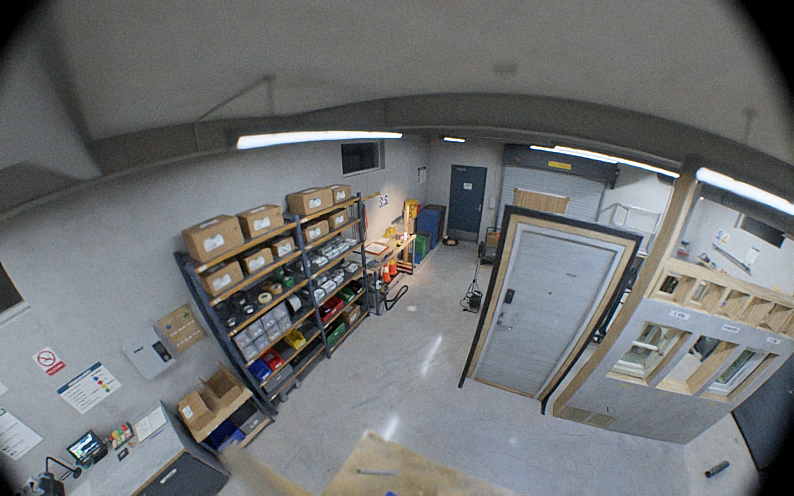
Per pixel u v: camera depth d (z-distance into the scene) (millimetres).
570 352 1797
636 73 427
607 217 4079
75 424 704
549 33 401
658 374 1195
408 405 2383
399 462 1209
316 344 2851
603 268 1424
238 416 2030
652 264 1092
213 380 1787
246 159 1833
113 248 1024
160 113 839
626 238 1223
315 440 1999
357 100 1620
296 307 2327
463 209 6042
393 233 4573
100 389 927
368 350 3139
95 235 900
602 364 1486
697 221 2767
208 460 1338
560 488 1324
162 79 496
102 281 975
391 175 4271
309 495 759
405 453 1262
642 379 1352
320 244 3025
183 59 431
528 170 4642
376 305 3711
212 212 1681
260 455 1779
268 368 2105
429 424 2161
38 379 533
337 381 2684
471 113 1386
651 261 1108
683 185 799
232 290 1592
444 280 4649
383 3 372
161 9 208
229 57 524
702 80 259
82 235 821
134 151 1011
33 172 478
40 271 594
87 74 255
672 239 911
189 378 1657
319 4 354
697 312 892
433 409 2319
